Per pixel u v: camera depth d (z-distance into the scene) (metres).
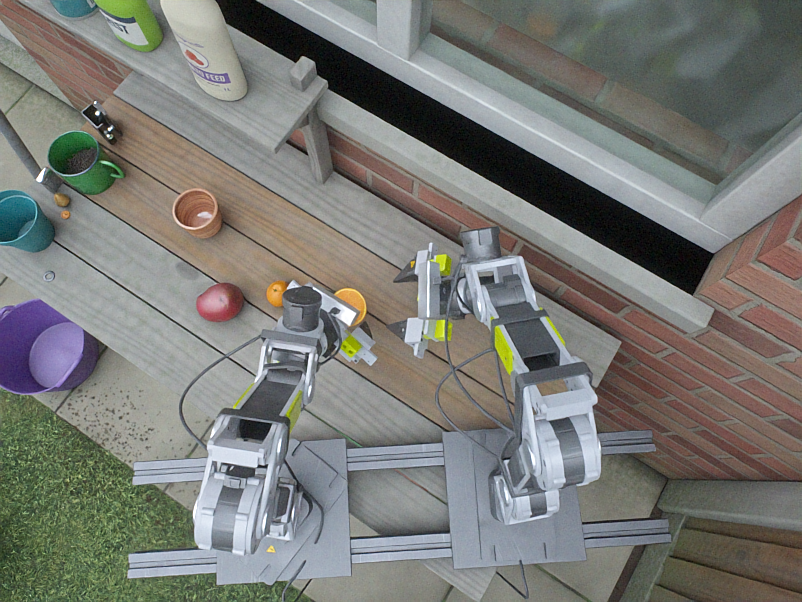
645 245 0.969
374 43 1.006
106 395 2.011
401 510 1.112
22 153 1.659
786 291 0.803
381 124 1.031
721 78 1.637
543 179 1.002
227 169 1.306
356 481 1.126
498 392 1.172
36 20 1.663
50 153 1.218
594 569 1.865
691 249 0.967
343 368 1.185
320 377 1.180
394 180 1.212
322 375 1.181
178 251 1.254
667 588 1.657
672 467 1.814
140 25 0.946
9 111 2.317
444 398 1.169
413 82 1.034
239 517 0.668
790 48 1.664
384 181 1.245
